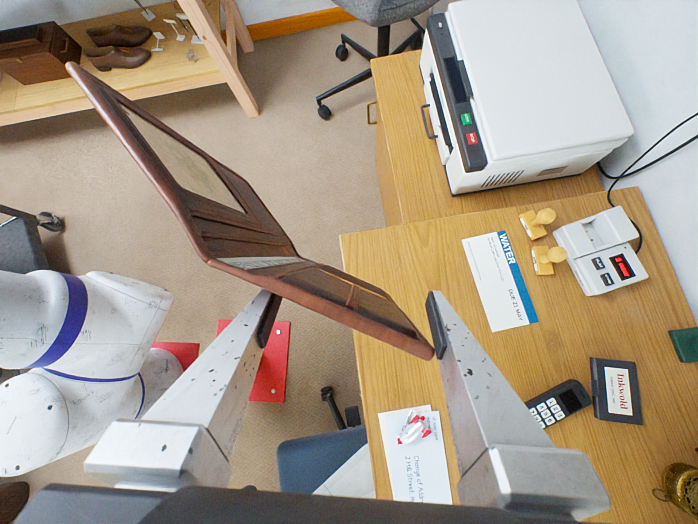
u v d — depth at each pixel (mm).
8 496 1202
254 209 242
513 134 572
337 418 1139
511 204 710
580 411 527
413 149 767
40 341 412
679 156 548
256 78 1696
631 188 613
